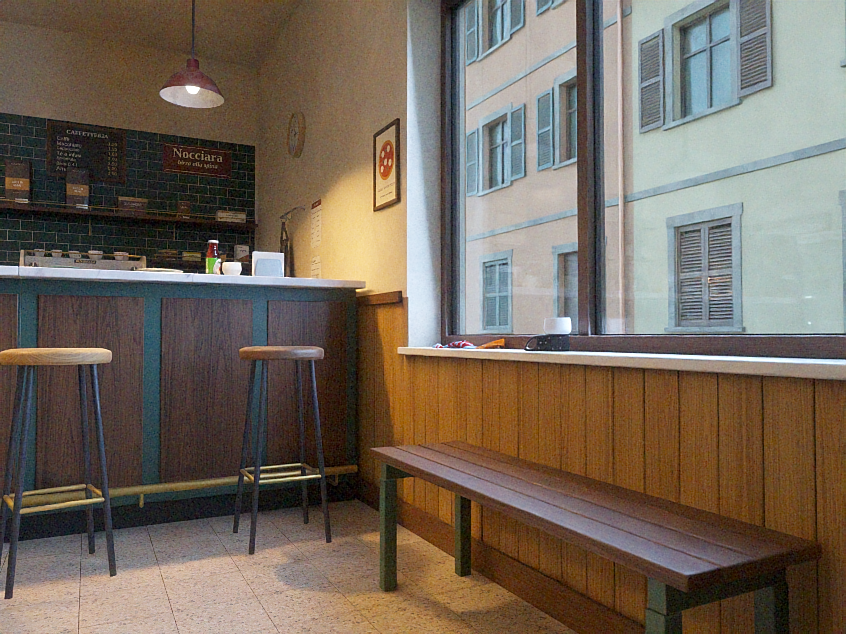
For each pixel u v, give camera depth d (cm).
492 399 224.3
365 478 325.4
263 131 527.5
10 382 262.0
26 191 451.1
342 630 183.8
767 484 133.2
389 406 300.7
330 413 323.2
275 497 311.7
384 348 306.7
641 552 114.4
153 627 185.8
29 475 264.9
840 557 120.2
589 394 180.8
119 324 280.7
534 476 176.2
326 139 385.9
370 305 322.7
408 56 288.5
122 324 281.2
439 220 293.6
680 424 153.1
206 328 297.1
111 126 491.6
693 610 149.1
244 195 534.9
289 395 314.0
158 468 287.2
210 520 293.3
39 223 467.7
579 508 143.7
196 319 295.2
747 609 136.9
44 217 469.2
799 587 127.0
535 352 197.6
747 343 156.0
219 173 525.8
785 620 123.3
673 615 110.1
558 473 180.2
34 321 267.0
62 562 239.1
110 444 278.0
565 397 189.9
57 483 268.6
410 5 289.6
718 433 144.3
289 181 456.6
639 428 164.4
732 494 140.4
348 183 352.0
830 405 122.2
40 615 193.7
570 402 187.9
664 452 157.2
